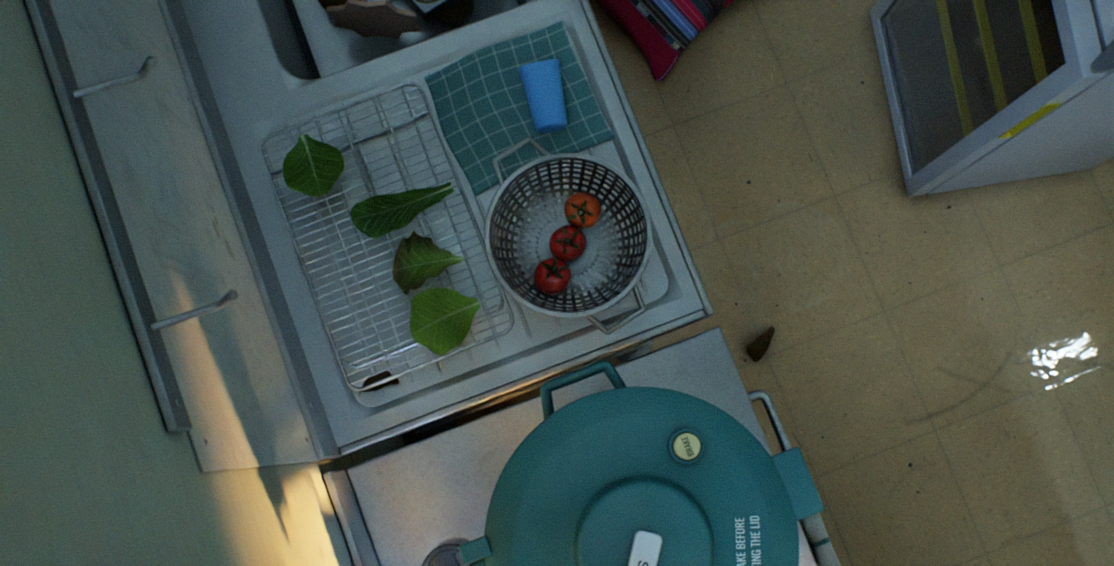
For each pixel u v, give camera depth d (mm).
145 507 822
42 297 781
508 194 1515
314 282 1583
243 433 1140
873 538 2407
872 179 2517
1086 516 2415
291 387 1442
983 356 2462
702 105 2540
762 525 1184
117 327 905
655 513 1154
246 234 1481
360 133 1613
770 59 2555
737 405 1550
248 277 1434
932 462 2430
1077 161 2377
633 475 1183
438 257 1529
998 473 2427
